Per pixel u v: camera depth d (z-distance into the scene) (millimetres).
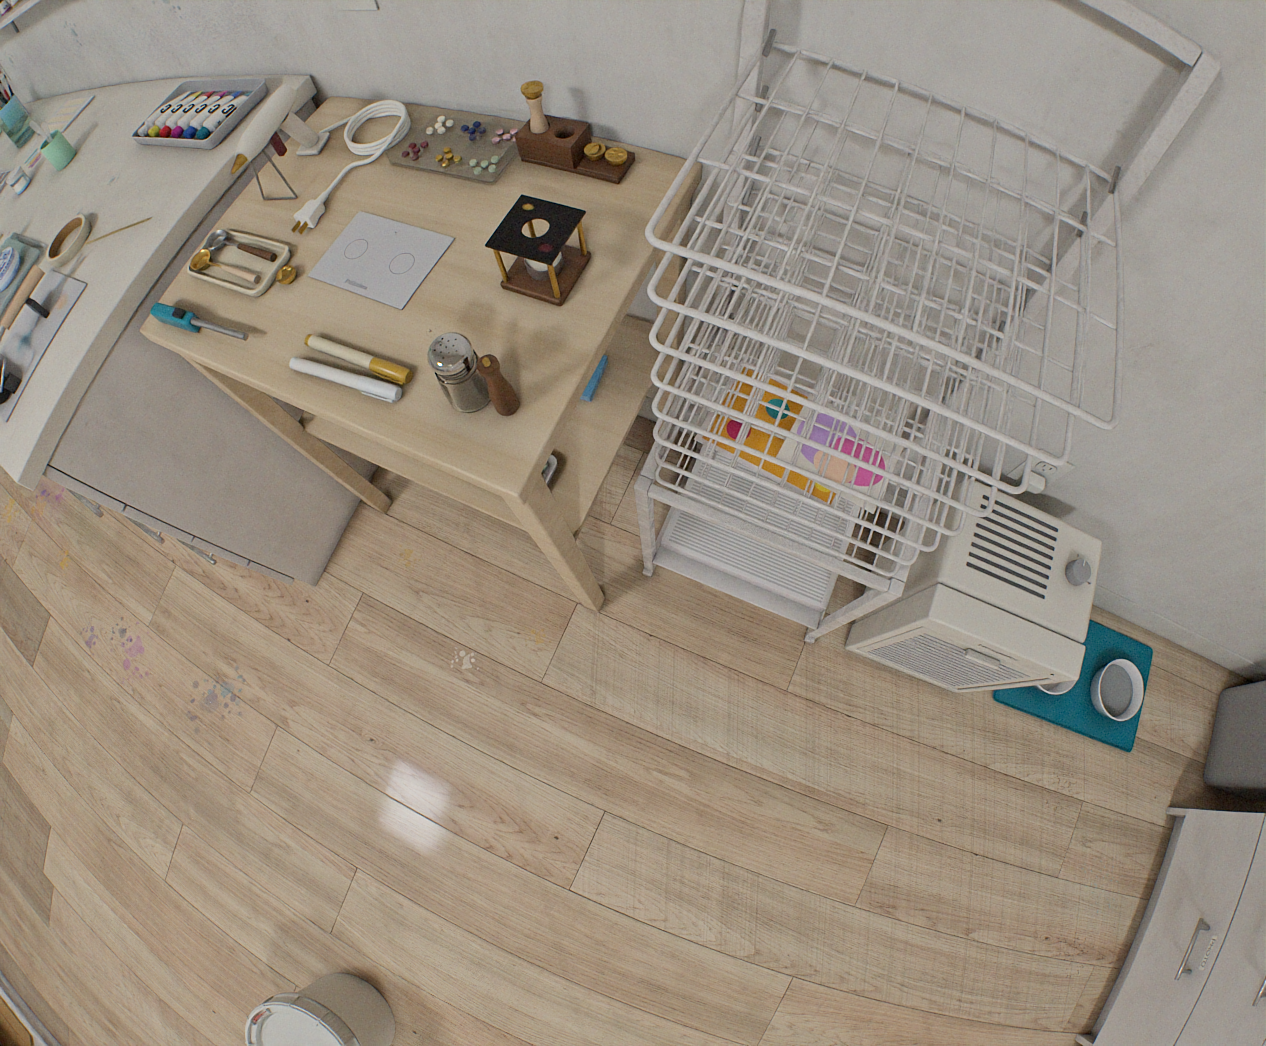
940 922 1050
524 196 563
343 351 579
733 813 1142
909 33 421
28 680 1223
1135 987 839
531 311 600
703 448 1220
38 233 668
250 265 637
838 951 1045
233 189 703
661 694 1217
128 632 1268
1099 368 664
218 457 891
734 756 1176
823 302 360
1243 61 250
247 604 1287
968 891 1067
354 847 1125
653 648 1246
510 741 1194
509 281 601
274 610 1282
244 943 1045
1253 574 822
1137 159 375
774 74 523
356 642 1259
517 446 556
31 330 591
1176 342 557
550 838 1134
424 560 1311
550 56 595
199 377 792
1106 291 560
